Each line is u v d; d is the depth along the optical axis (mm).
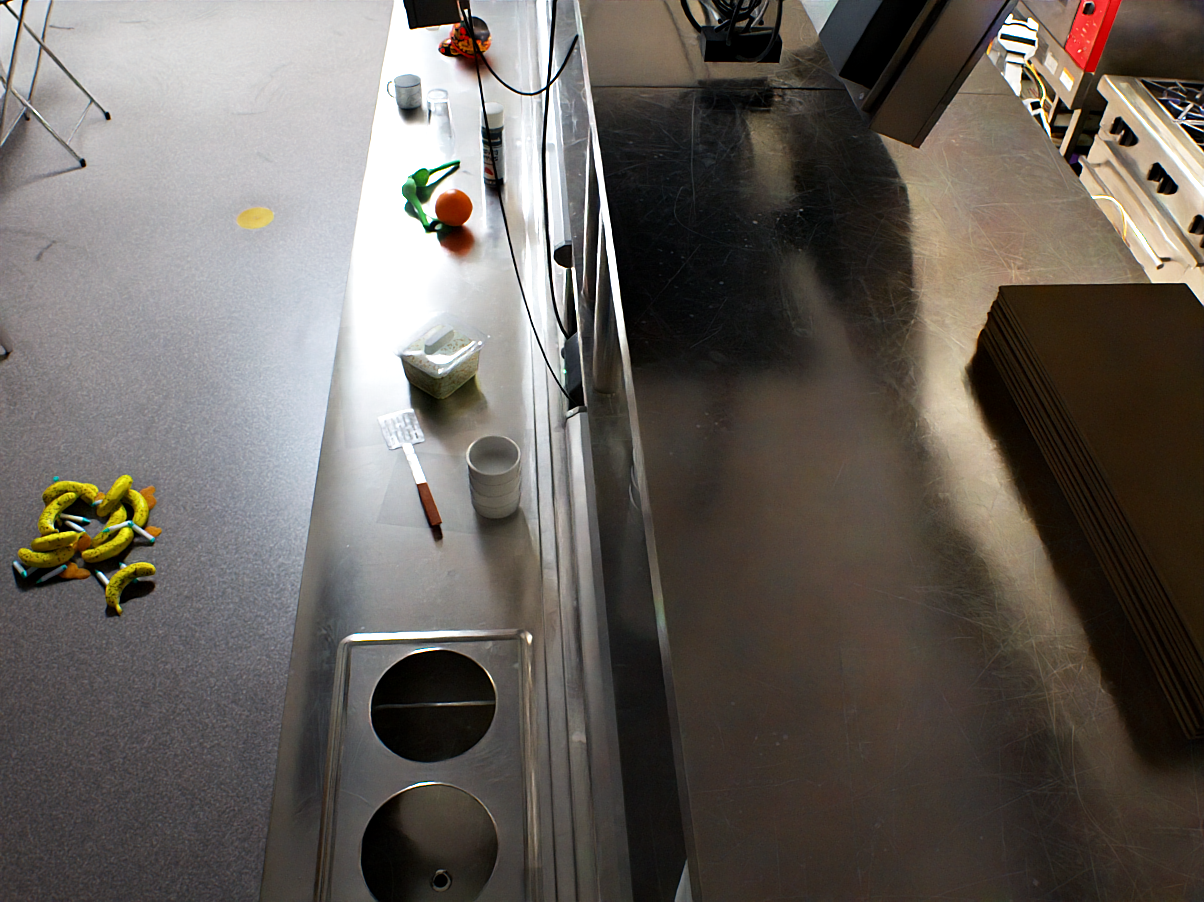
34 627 2783
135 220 4118
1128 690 679
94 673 2695
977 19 998
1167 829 610
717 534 762
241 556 2986
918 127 1089
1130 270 1018
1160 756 645
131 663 2723
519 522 2024
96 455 3232
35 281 3828
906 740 650
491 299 2494
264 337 3650
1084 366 820
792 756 640
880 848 600
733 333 920
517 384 2292
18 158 4426
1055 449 812
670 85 1236
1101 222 1076
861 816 614
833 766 636
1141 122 3185
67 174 4343
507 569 1945
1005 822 613
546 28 2243
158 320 3694
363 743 1677
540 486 2066
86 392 3426
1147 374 817
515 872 1541
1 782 2465
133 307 3740
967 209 1078
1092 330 853
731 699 667
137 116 4695
